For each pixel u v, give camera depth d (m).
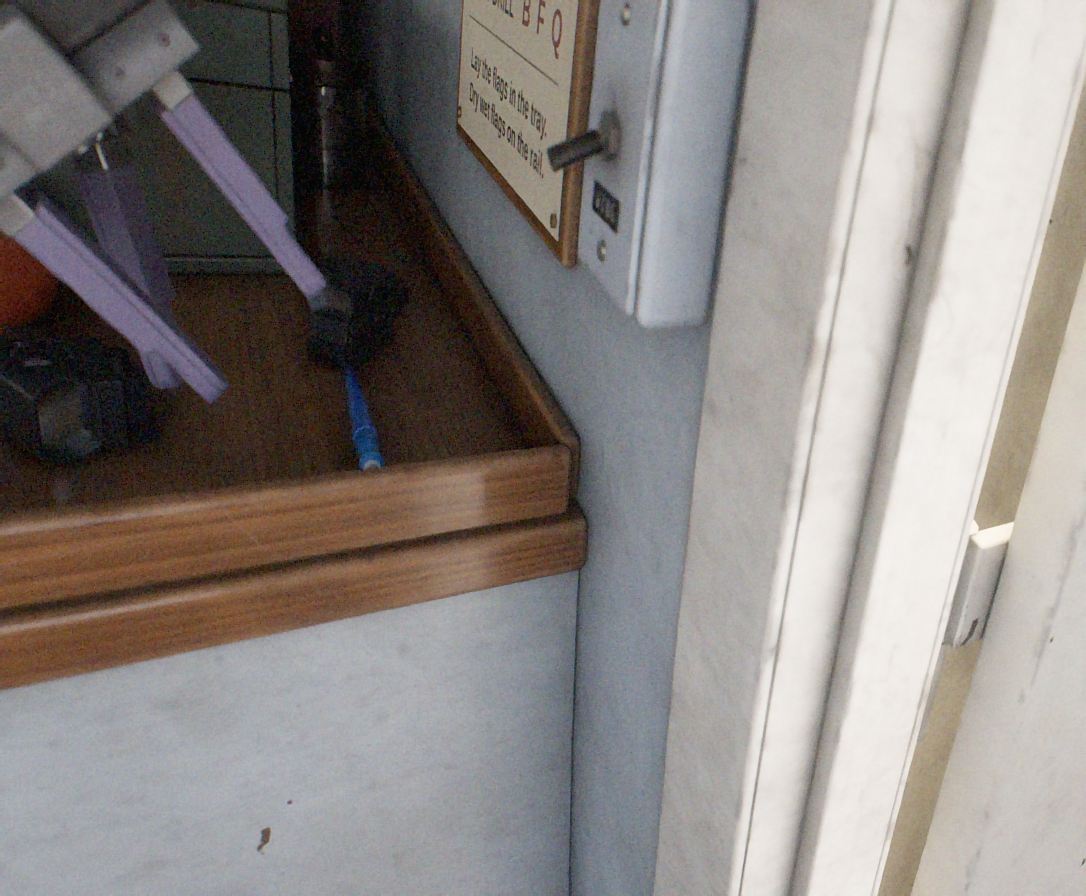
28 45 0.261
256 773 0.414
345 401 0.505
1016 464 0.782
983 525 0.786
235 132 0.550
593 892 0.583
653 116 0.312
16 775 0.336
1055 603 0.417
